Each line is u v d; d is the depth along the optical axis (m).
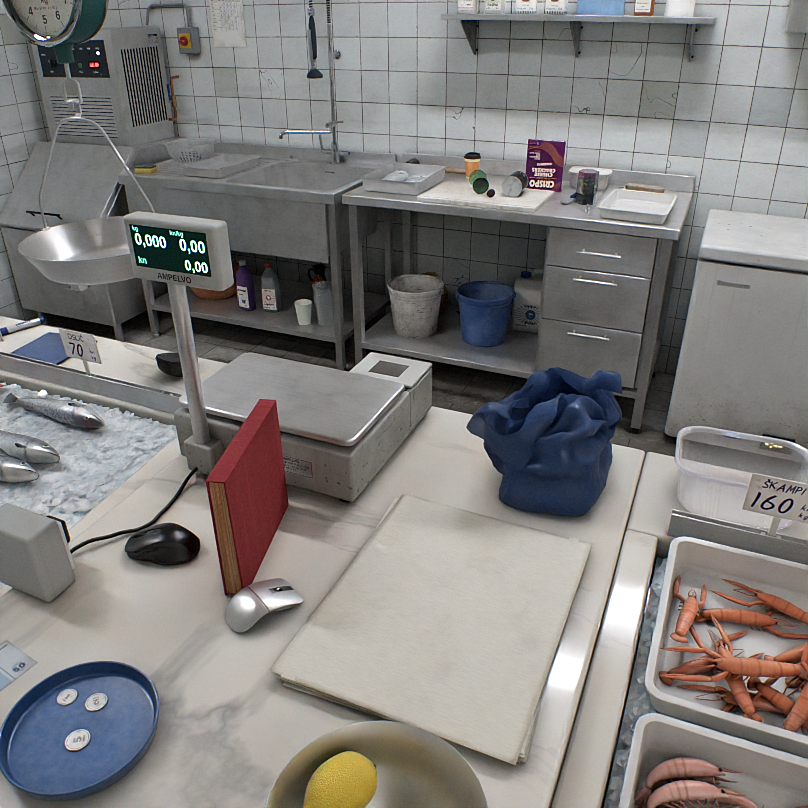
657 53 2.942
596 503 1.135
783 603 0.942
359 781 0.641
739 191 3.054
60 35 1.188
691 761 0.764
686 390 2.854
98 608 0.941
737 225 2.802
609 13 2.772
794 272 2.508
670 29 2.882
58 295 3.895
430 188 3.183
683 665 0.885
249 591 0.930
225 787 0.722
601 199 3.000
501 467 1.136
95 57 3.570
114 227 1.540
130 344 1.677
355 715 0.798
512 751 0.741
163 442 1.334
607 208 2.693
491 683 0.817
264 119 3.825
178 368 1.493
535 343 3.406
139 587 0.976
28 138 3.947
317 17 3.454
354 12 3.371
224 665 0.860
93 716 0.789
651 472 1.208
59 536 0.939
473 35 3.164
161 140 3.945
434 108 3.430
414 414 1.297
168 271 1.017
